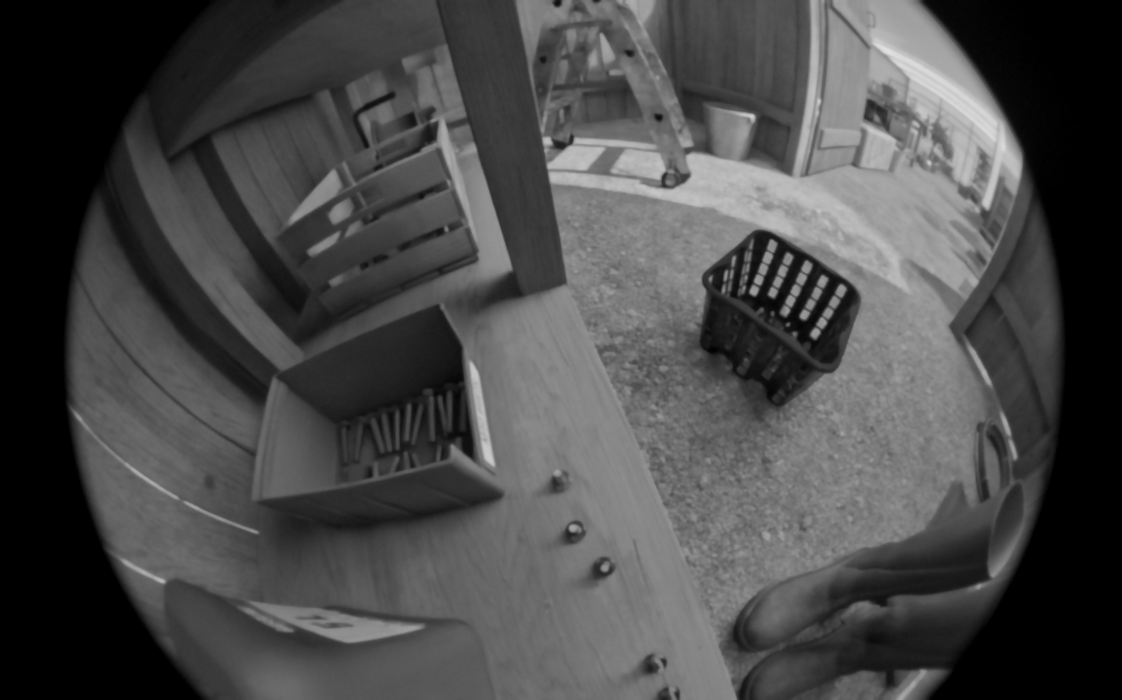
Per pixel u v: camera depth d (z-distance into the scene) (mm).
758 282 694
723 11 789
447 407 319
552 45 714
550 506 267
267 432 212
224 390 321
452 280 483
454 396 332
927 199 1117
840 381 500
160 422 152
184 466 181
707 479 454
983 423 250
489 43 177
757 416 500
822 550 329
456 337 287
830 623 239
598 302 715
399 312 458
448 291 467
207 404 271
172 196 117
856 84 691
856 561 242
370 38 281
